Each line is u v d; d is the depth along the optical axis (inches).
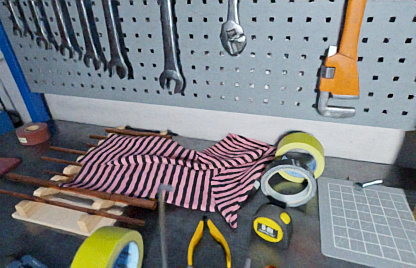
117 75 29.14
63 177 23.64
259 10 21.66
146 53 26.73
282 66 23.31
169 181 22.62
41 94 37.29
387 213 20.44
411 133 24.82
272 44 22.66
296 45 22.12
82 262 13.13
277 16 21.48
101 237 14.12
